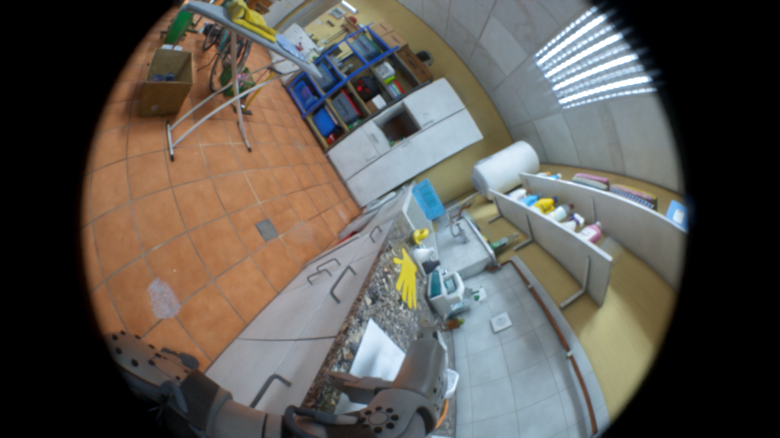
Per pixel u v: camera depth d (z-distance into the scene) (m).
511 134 2.102
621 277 0.251
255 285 0.848
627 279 0.215
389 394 0.095
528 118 1.478
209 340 0.448
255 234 1.003
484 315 0.702
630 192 0.245
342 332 0.257
